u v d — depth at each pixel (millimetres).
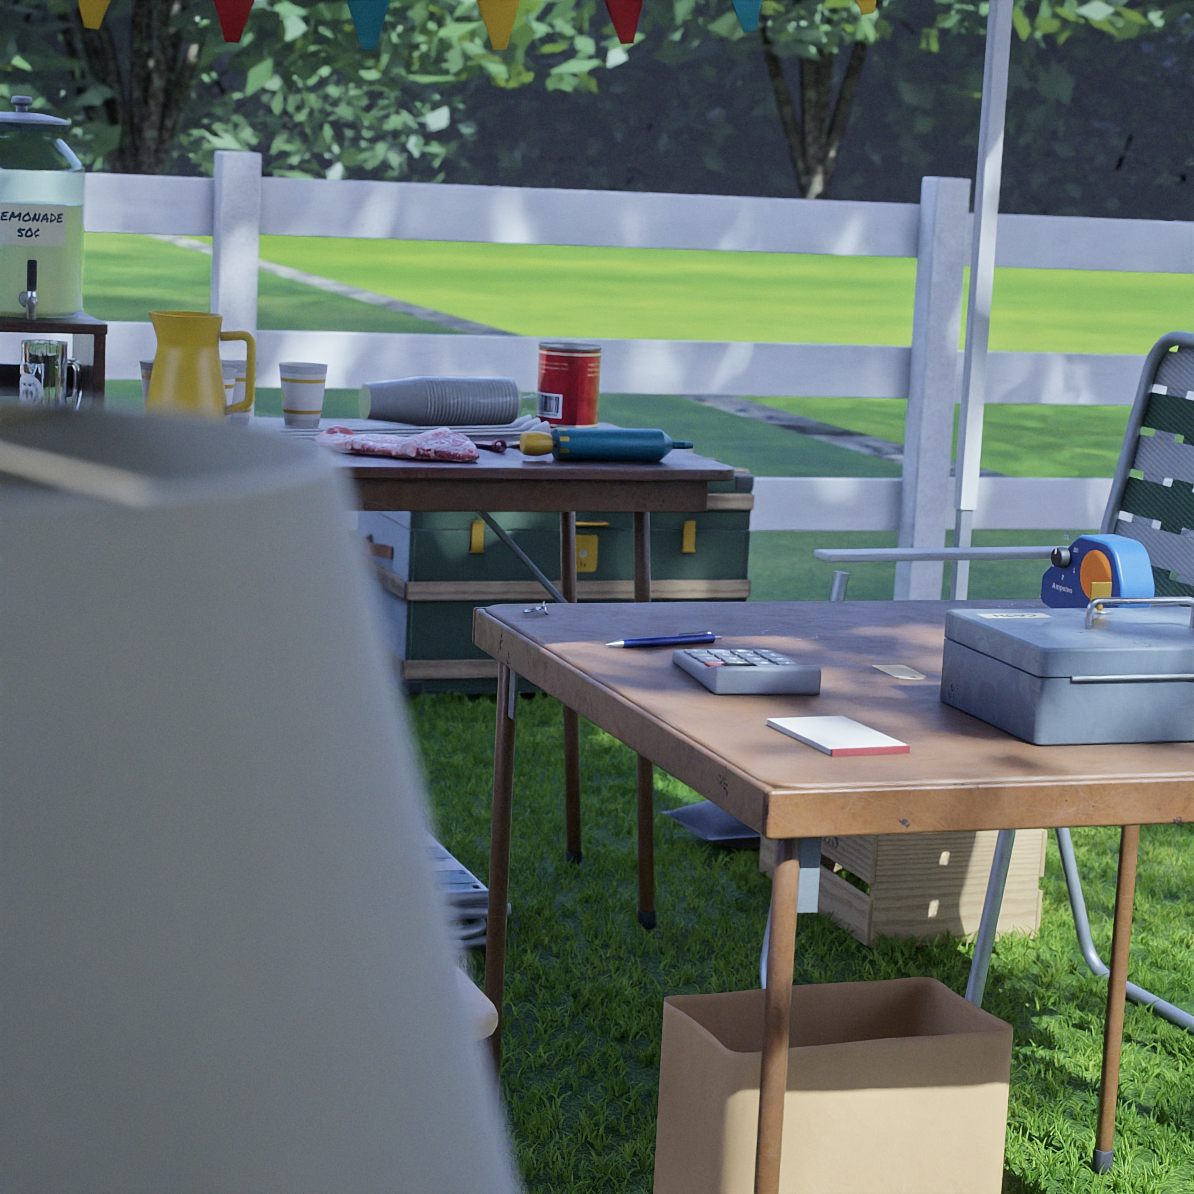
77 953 461
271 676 493
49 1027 457
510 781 3117
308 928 493
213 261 6432
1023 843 4432
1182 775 2445
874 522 7115
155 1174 464
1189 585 3964
